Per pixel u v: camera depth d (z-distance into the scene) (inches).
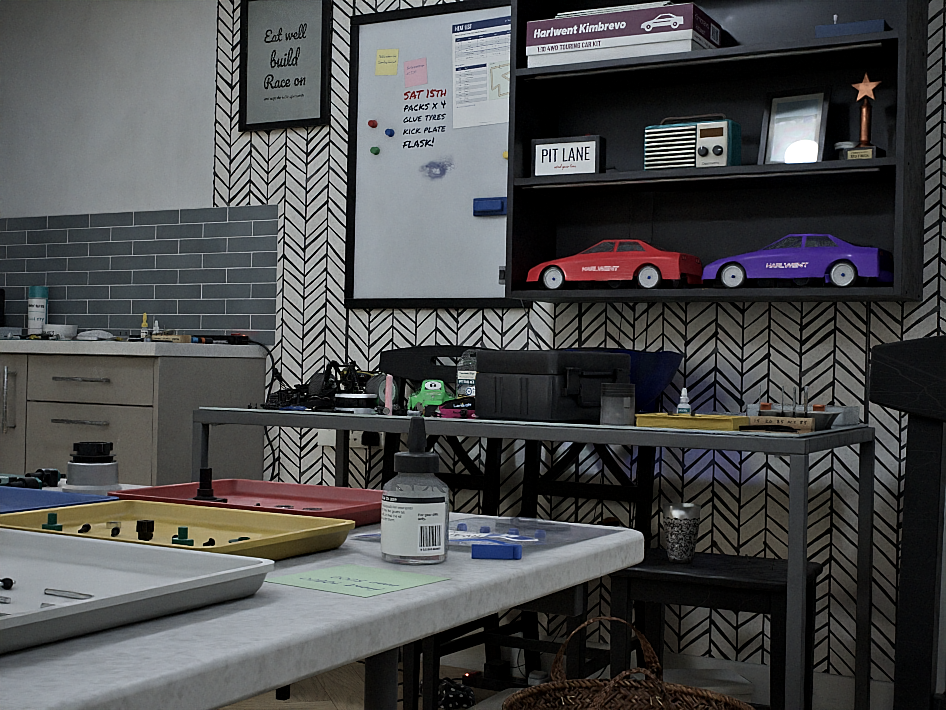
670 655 130.31
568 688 84.55
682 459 130.55
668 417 101.30
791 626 95.02
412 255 145.88
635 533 36.86
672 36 121.24
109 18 169.74
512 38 128.75
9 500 39.19
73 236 172.15
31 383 149.28
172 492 40.99
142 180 166.50
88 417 144.83
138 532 32.43
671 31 121.30
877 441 121.28
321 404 124.37
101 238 169.68
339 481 143.78
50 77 174.86
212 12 161.26
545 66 127.02
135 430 141.38
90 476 42.66
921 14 116.39
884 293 110.97
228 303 159.17
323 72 151.52
